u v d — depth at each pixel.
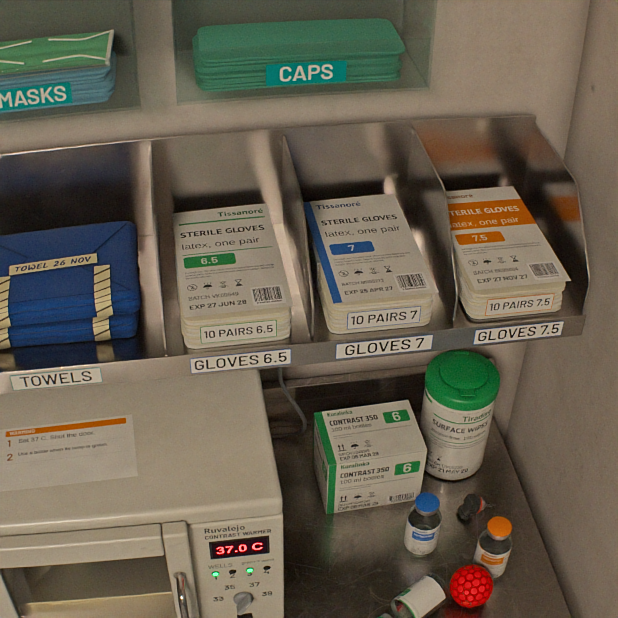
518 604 1.292
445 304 1.167
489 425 1.422
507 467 1.489
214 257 1.165
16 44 1.031
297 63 1.014
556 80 1.238
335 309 1.116
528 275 1.150
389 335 1.131
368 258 1.168
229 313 1.097
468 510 1.393
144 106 1.168
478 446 1.428
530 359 1.546
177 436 1.128
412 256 1.173
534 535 1.385
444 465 1.444
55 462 1.090
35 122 1.153
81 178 1.206
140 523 1.046
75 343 1.116
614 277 1.203
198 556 1.103
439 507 1.427
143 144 1.190
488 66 1.209
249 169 1.242
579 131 1.259
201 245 1.184
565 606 1.287
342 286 1.126
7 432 1.124
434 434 1.416
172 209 1.262
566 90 1.250
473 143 1.271
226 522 1.071
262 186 1.263
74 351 1.105
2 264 1.127
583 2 1.163
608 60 1.139
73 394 1.177
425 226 1.225
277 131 1.211
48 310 1.078
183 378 1.204
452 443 1.409
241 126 1.211
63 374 1.085
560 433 1.439
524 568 1.339
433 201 1.175
